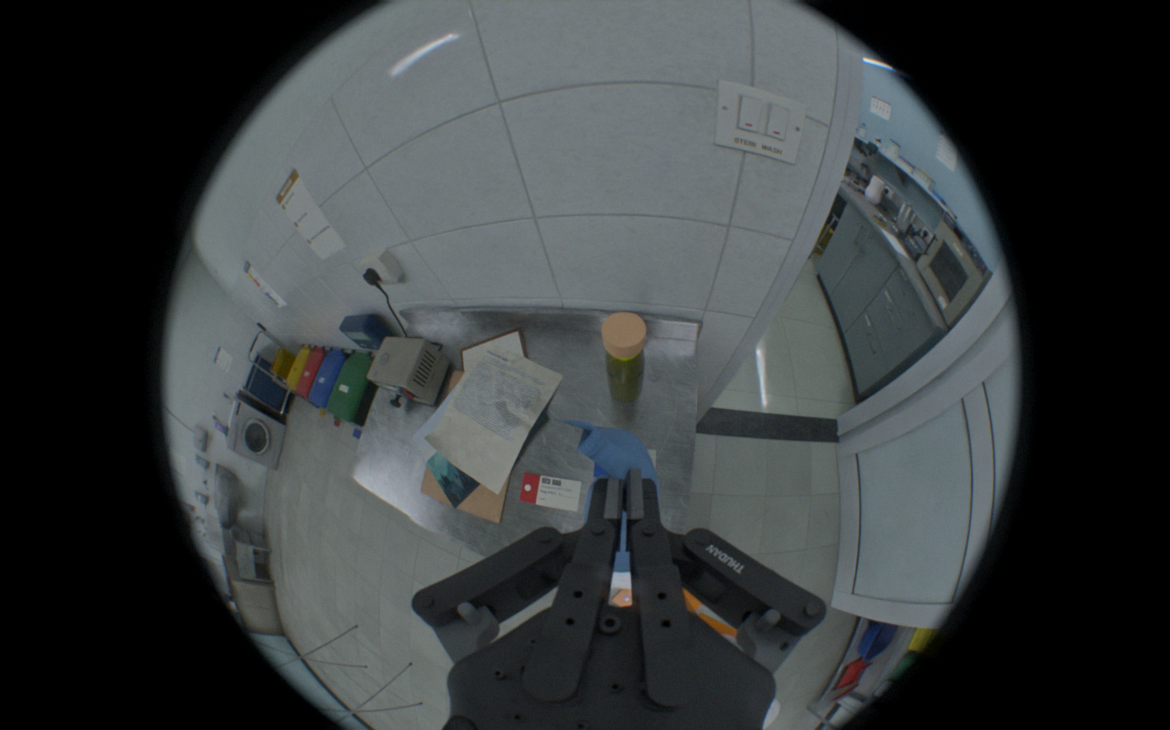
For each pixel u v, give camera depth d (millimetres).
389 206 343
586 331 602
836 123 105
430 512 452
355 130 172
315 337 1126
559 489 453
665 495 427
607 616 51
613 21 87
